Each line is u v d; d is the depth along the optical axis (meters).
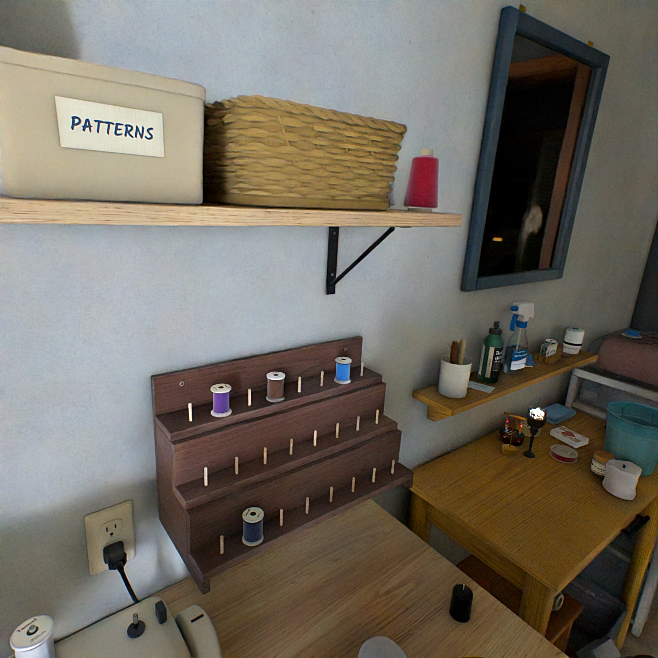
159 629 0.476
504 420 1.516
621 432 1.253
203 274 0.733
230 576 0.872
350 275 0.929
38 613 0.714
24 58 0.379
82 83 0.407
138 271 0.670
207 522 0.680
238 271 0.770
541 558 0.948
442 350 1.196
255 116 0.511
